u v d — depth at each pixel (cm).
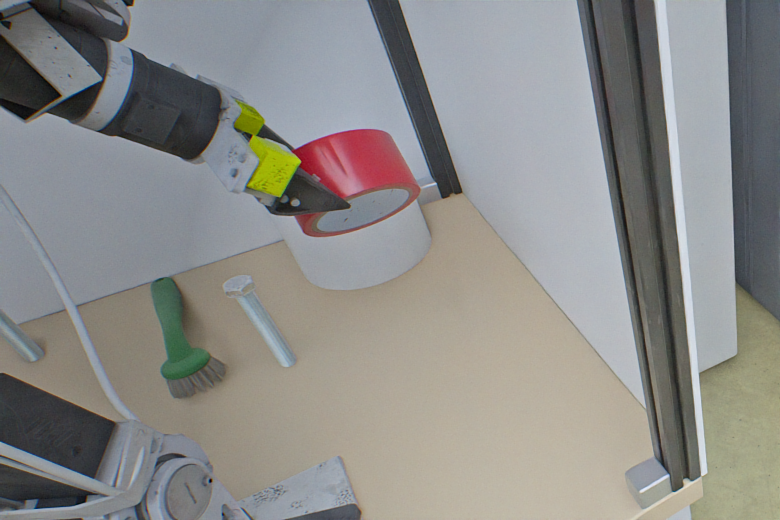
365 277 80.7
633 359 62.6
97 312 78.9
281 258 86.5
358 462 62.0
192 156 45.7
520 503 58.4
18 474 35.1
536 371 70.5
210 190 81.9
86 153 73.3
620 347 64.5
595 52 35.3
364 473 61.0
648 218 41.0
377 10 80.0
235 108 45.0
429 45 77.5
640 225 40.8
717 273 161.4
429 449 63.0
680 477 58.1
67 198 74.3
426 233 86.9
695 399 53.5
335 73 83.3
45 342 75.1
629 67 35.0
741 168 182.9
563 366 71.0
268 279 83.2
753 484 157.1
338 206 52.0
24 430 34.0
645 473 57.3
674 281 45.1
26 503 39.1
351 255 78.4
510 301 79.2
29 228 41.8
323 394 68.5
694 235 150.5
